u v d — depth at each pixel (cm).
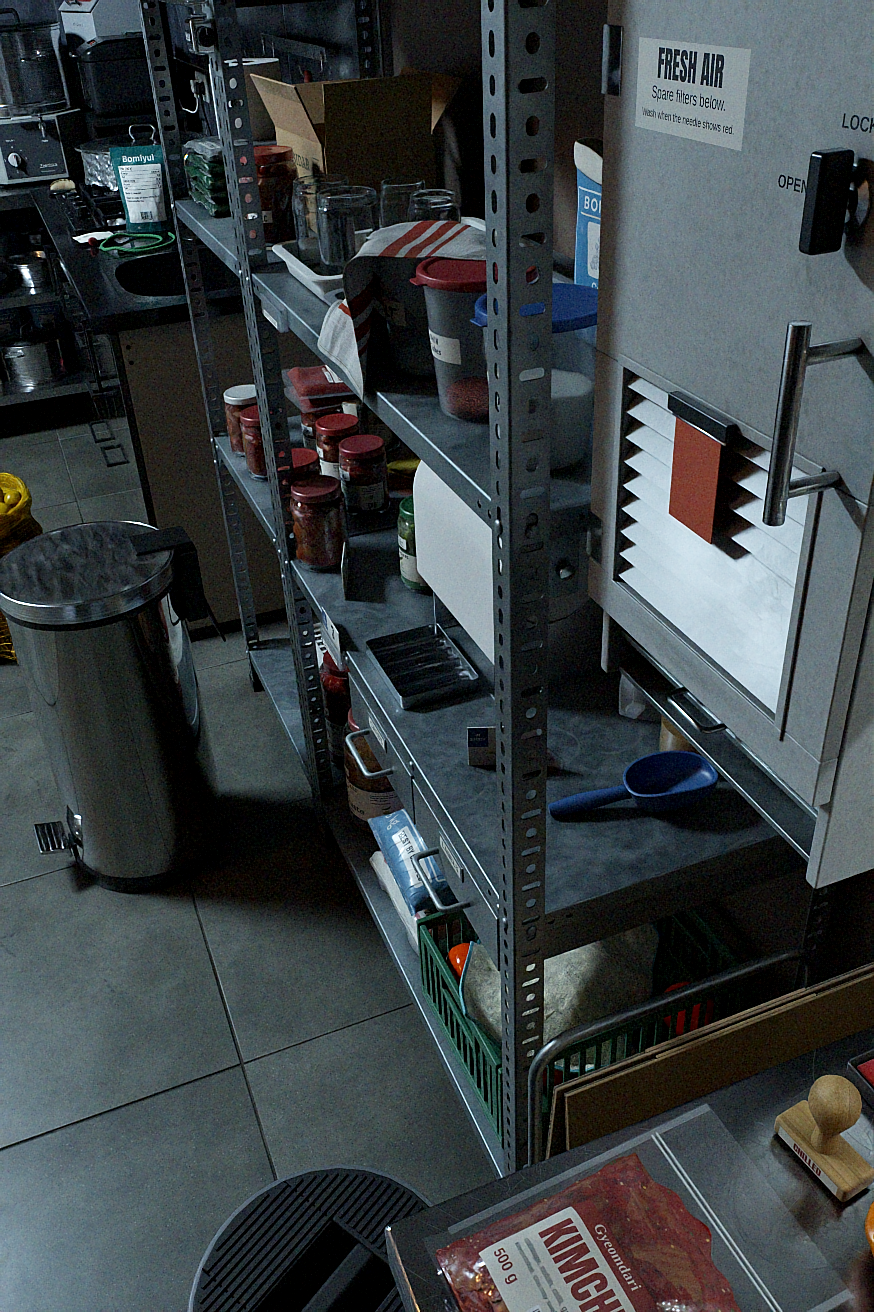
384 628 168.5
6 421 439.2
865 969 123.3
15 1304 152.5
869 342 55.8
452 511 110.8
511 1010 125.8
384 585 179.6
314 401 211.7
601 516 88.1
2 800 243.2
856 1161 70.7
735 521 72.1
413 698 149.9
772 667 71.9
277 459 182.2
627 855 125.3
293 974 198.4
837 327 57.7
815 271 58.3
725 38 60.5
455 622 168.4
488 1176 164.6
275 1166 167.6
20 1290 154.0
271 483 185.9
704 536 73.2
